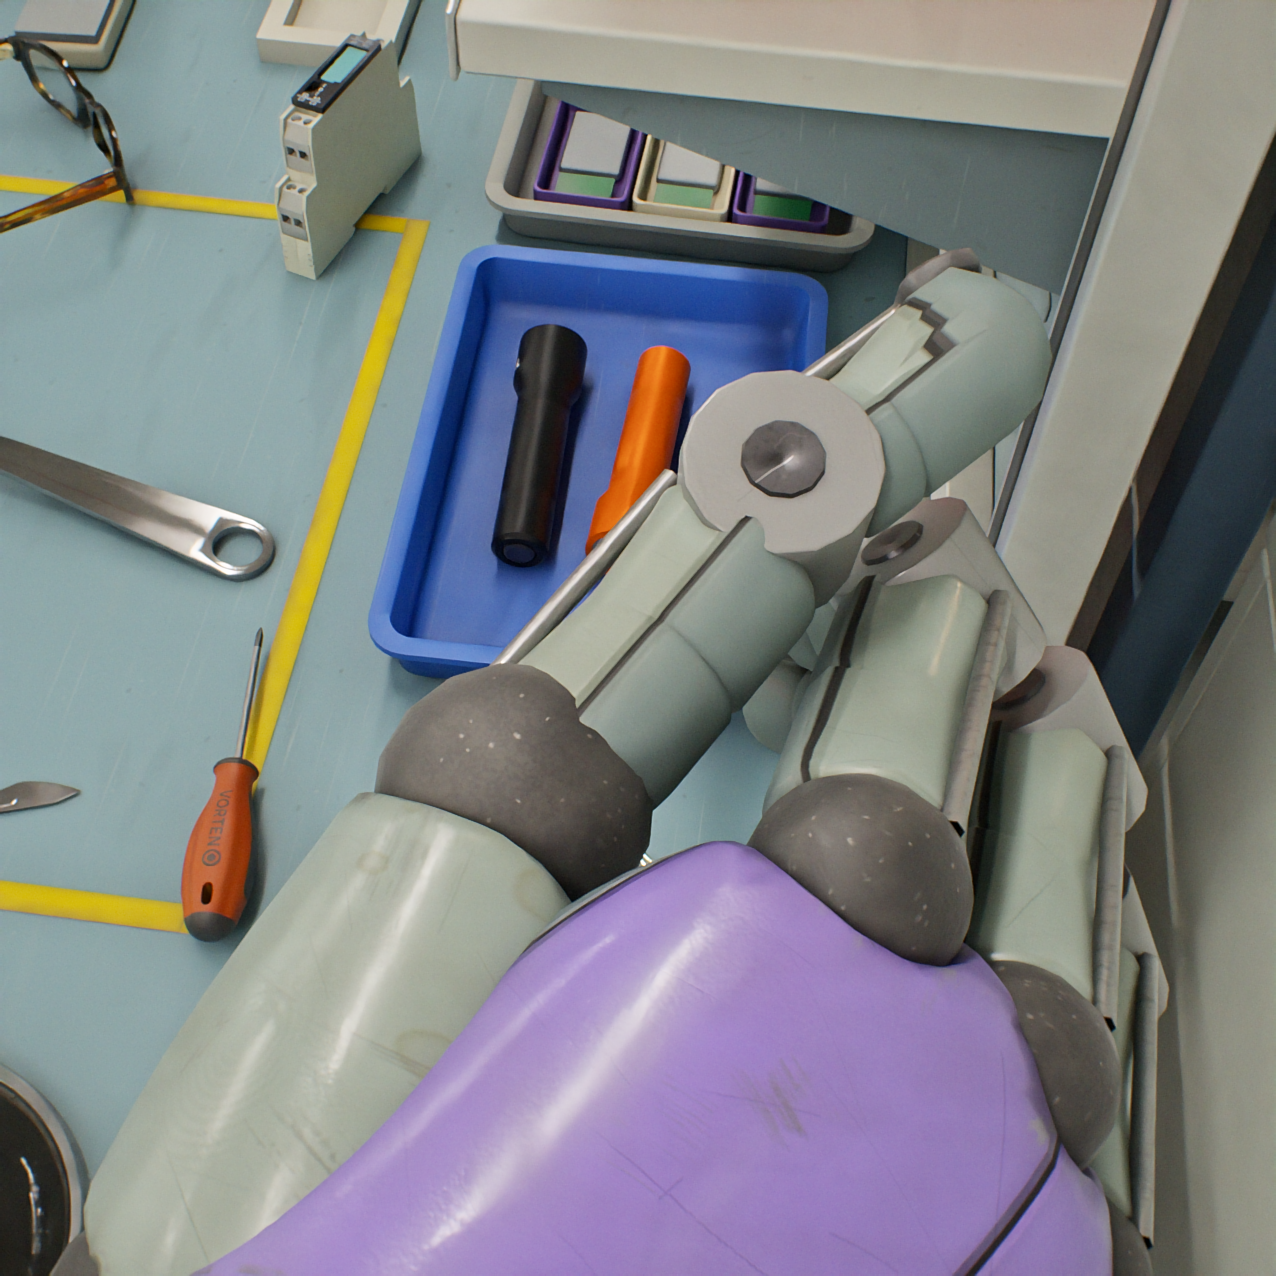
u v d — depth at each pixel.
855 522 0.134
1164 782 0.758
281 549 0.756
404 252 0.874
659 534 0.136
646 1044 0.108
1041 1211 0.118
